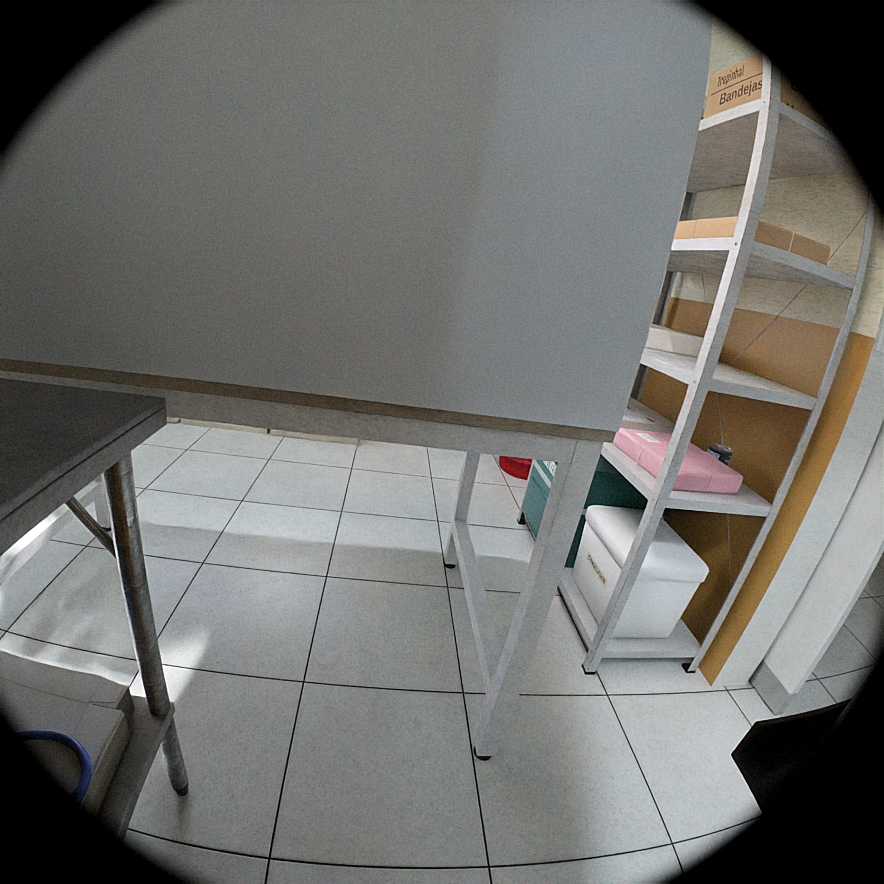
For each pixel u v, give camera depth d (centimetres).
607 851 83.0
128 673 107.5
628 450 135.2
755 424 130.3
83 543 150.3
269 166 53.7
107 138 50.5
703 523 148.5
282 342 62.0
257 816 82.3
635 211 58.2
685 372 105.2
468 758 102.8
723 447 133.8
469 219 57.6
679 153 55.6
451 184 55.9
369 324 61.9
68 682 66.1
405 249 58.6
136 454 218.9
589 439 71.1
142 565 61.3
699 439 156.1
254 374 63.4
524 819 89.7
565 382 66.7
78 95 47.8
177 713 100.5
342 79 50.5
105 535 59.3
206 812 80.6
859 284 92.1
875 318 90.9
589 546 150.7
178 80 48.9
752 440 130.9
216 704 105.2
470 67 50.8
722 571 136.1
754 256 91.2
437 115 52.8
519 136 54.2
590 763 104.3
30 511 34.0
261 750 96.5
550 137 54.4
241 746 96.4
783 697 117.7
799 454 108.2
